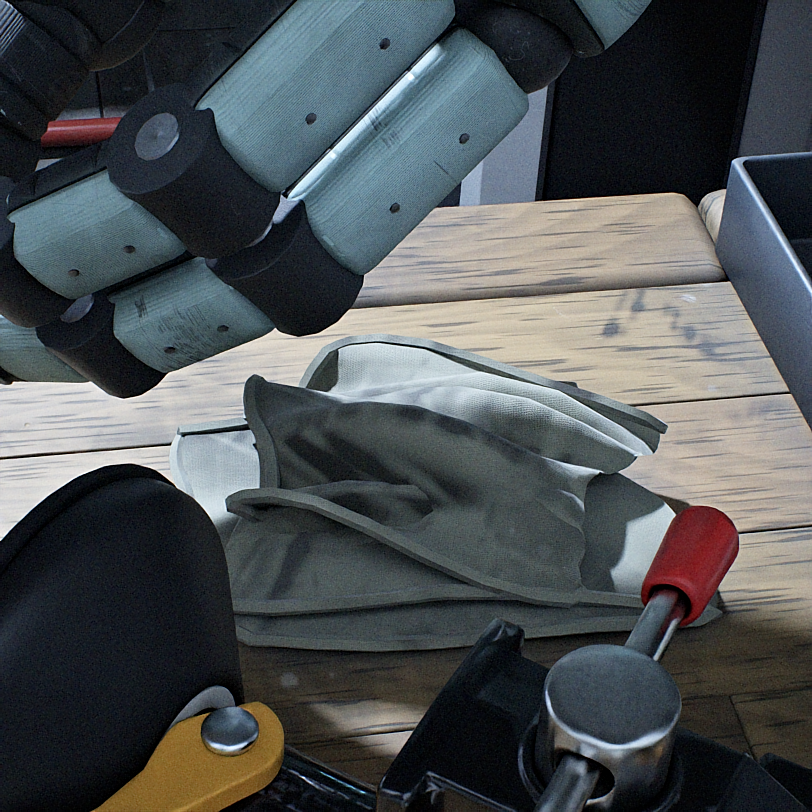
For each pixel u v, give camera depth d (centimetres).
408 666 40.3
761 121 132.8
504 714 23.5
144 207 34.2
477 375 43.3
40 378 39.8
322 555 40.7
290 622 40.5
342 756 38.4
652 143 137.6
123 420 45.6
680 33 131.5
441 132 35.9
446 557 39.9
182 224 34.4
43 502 26.5
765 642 41.3
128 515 27.0
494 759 23.1
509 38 35.7
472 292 50.1
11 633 25.2
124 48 41.7
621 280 50.8
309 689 39.7
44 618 25.5
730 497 44.7
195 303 36.7
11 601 25.4
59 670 25.6
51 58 40.5
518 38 35.7
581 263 51.2
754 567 43.0
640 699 22.2
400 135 35.7
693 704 39.9
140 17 41.5
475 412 42.4
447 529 40.9
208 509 43.2
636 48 133.6
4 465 44.2
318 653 40.4
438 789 22.9
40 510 26.3
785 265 47.0
